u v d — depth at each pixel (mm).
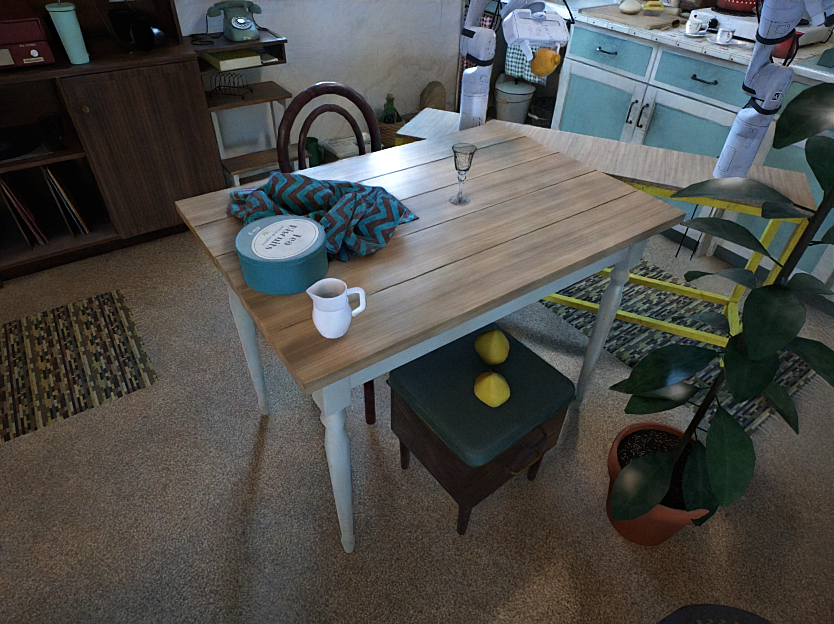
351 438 1657
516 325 2093
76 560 1345
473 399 1245
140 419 1688
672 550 1412
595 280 2333
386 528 1435
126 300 2137
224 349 1941
